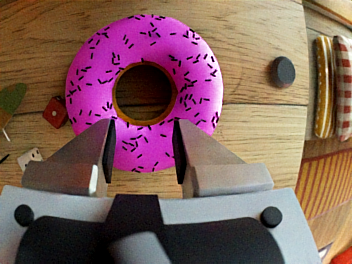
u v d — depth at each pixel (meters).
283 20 0.161
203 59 0.126
